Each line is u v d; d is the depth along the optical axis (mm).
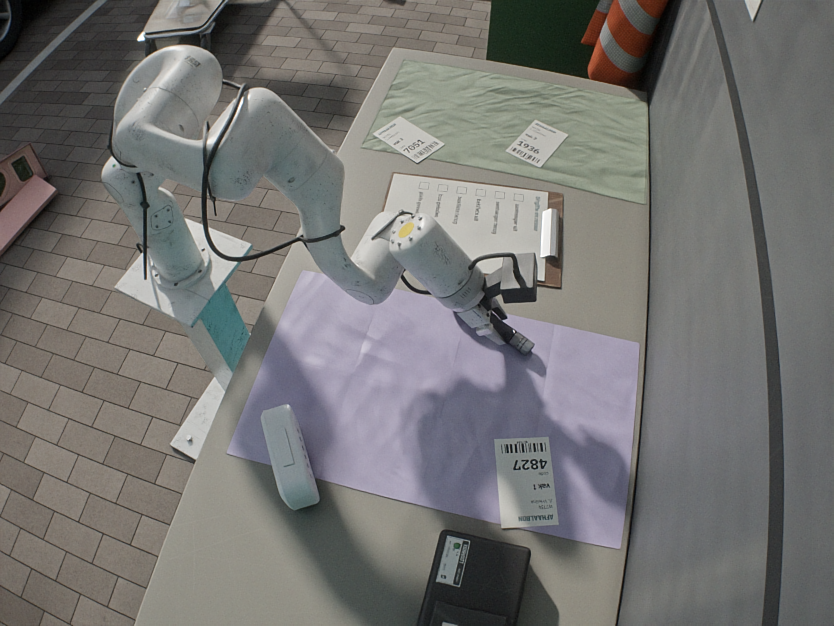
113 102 2732
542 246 1006
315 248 751
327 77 2768
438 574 681
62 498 1657
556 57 1711
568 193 1082
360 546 747
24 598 1472
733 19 687
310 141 689
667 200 950
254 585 716
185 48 663
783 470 399
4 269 2154
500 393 865
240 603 702
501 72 1290
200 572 722
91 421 1804
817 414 368
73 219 2291
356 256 799
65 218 2296
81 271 2139
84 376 1893
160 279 1111
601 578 720
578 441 823
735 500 470
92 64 2958
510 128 1180
